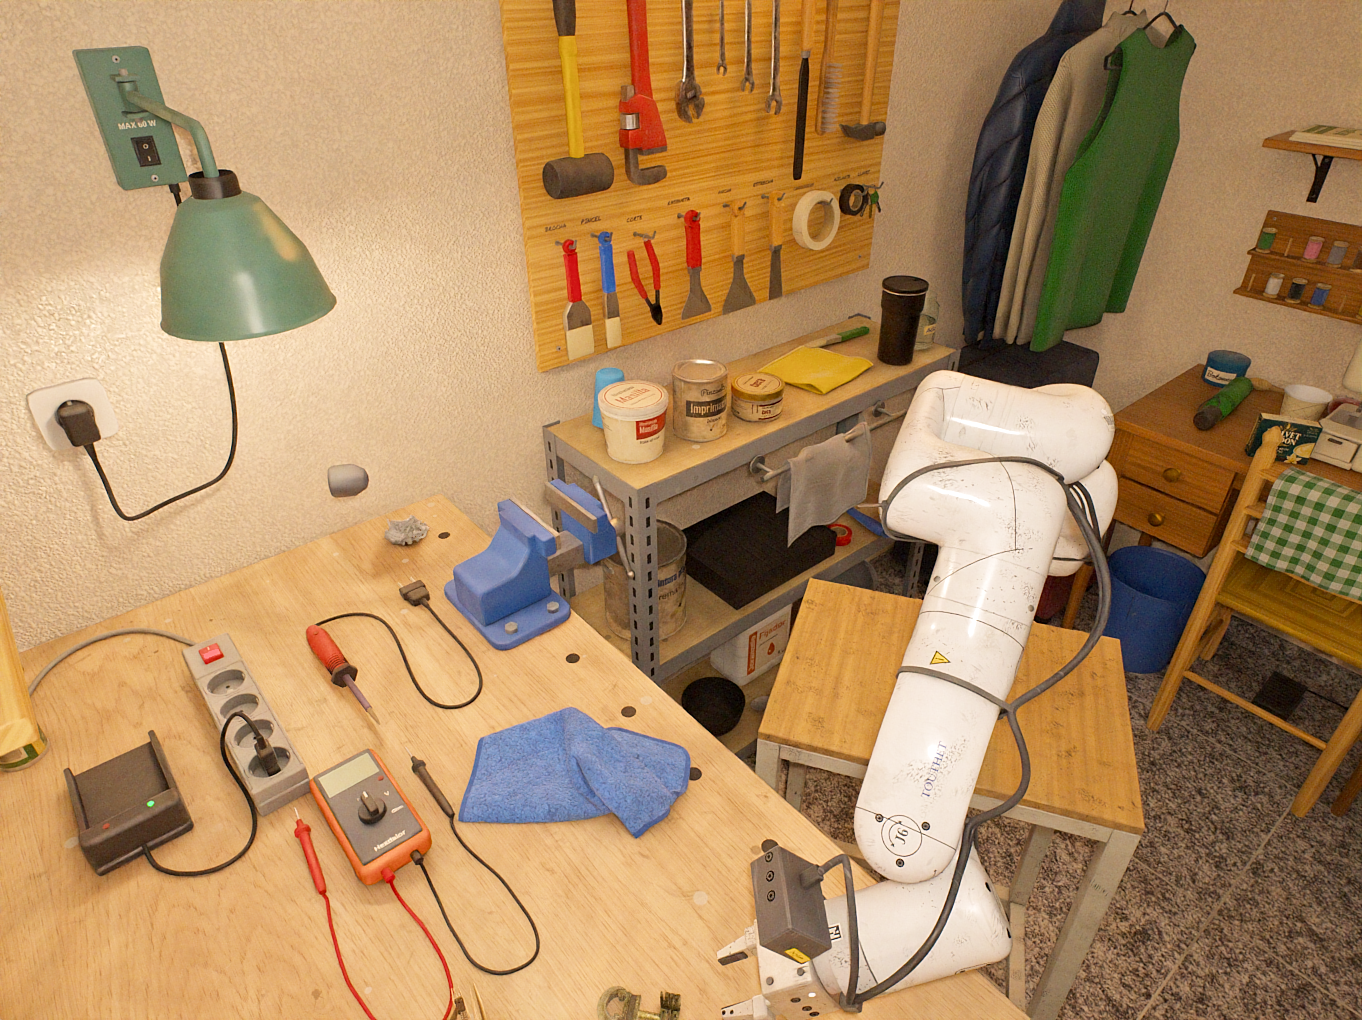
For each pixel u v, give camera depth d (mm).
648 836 881
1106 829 1025
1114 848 1035
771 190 1654
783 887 625
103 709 1034
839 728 1133
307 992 752
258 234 797
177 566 1248
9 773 954
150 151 989
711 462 1464
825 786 1998
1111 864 1050
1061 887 1780
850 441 1632
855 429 1632
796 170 1618
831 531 1886
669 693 2113
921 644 672
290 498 1316
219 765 962
